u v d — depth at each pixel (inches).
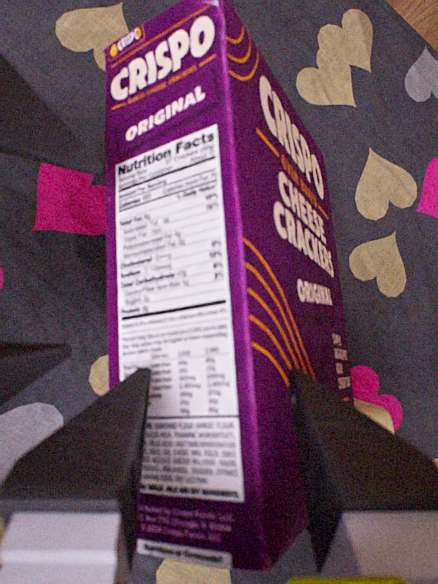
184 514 5.33
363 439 4.29
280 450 5.44
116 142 6.94
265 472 5.05
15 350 5.46
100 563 3.29
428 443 17.34
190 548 5.21
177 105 6.42
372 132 17.14
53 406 13.56
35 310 13.52
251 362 5.21
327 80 16.67
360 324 16.67
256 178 6.30
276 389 5.66
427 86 17.98
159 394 5.78
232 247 5.54
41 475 3.62
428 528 3.48
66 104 13.99
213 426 5.31
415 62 17.86
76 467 3.73
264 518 4.86
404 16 20.94
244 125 6.23
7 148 4.44
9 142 4.40
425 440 17.30
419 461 3.97
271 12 16.13
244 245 5.58
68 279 13.82
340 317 10.08
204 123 6.06
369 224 16.94
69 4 14.13
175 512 5.40
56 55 13.96
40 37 13.84
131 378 5.38
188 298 5.76
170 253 6.02
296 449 5.83
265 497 4.94
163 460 5.60
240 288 5.40
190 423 5.48
